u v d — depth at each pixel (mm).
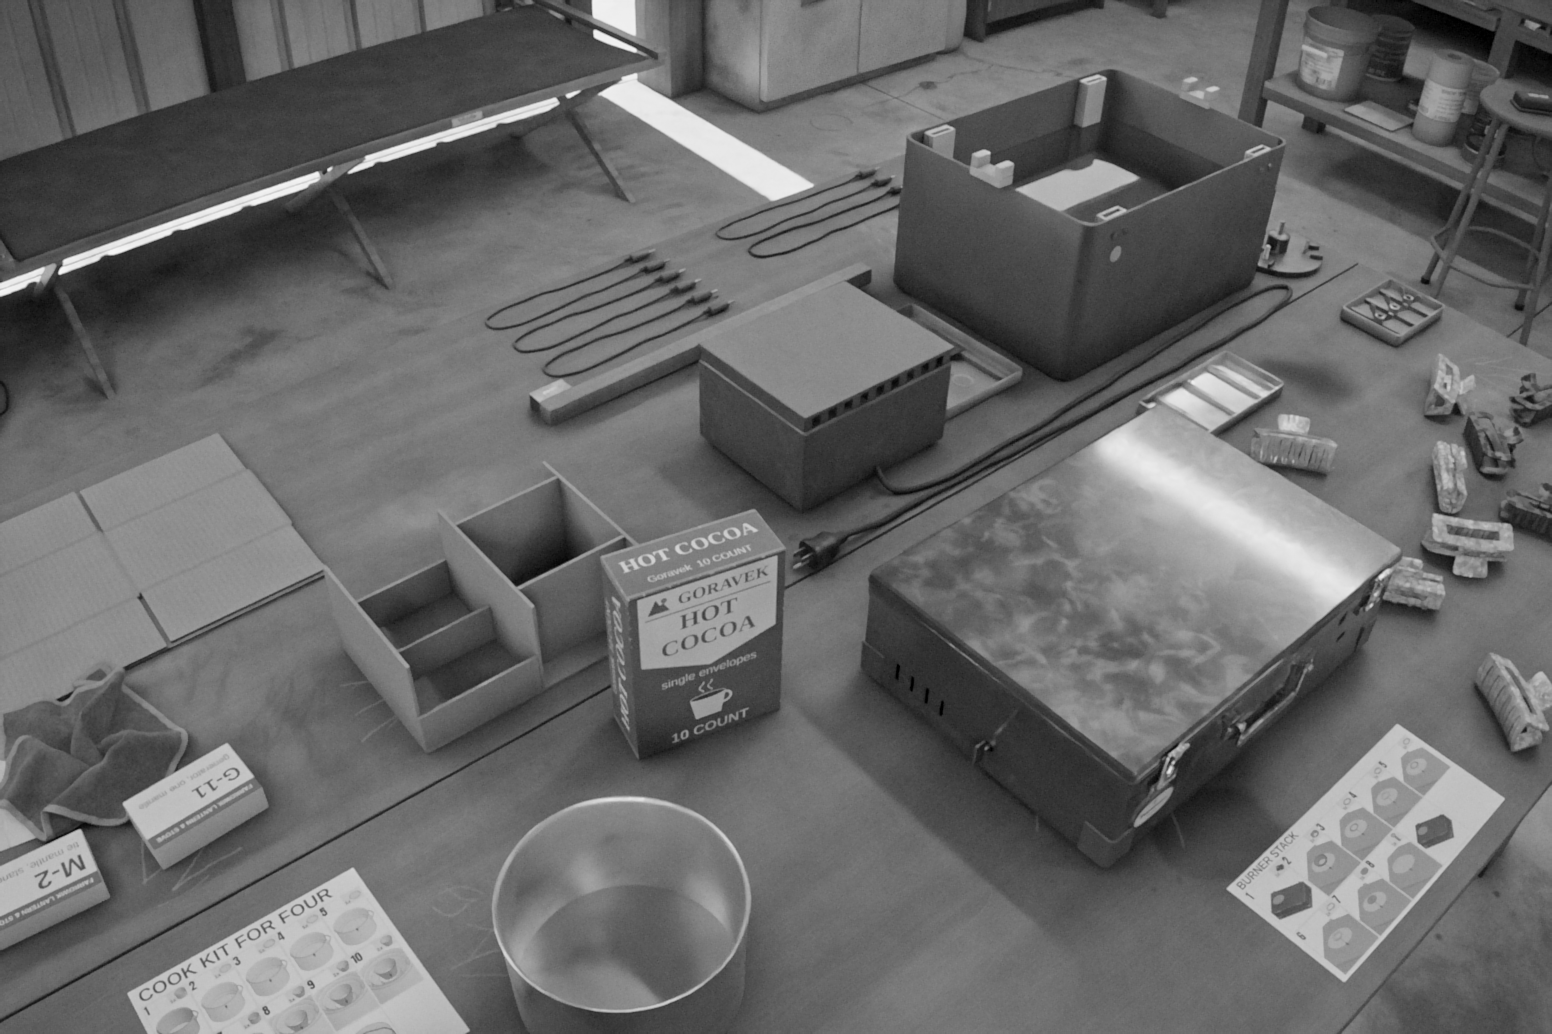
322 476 1584
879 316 1602
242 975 1074
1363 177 4267
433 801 1221
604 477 1587
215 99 3583
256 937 1102
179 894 1133
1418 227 4005
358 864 1165
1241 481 1378
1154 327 1826
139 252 3772
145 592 1416
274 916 1119
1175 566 1276
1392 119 3897
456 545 1354
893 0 4570
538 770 1252
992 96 4659
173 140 3404
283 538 1486
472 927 1119
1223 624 1216
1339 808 1219
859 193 2157
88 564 1448
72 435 3087
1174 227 1725
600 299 1895
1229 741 1218
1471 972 2024
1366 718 1306
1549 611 1426
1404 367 1802
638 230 3850
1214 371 1767
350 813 1208
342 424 1664
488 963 1093
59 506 1525
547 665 1350
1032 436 1660
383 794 1226
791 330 1575
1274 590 1251
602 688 1333
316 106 3556
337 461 1607
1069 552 1290
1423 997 1994
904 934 1121
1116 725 1122
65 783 1198
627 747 1275
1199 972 1089
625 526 1521
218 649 1363
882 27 4605
